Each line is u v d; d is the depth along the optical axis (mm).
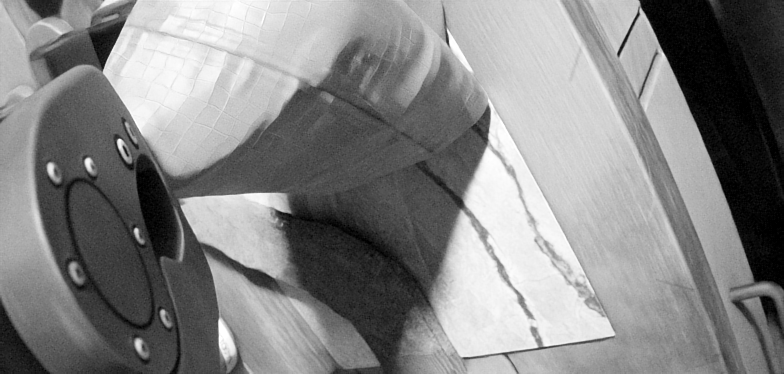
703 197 430
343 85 230
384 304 414
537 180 333
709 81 870
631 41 402
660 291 332
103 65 340
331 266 418
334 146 251
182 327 114
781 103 472
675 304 332
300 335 517
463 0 297
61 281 76
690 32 846
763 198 918
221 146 207
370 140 266
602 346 373
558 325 378
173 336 107
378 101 249
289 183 259
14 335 76
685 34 851
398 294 403
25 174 80
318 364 529
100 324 81
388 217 394
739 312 447
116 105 139
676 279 323
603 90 289
